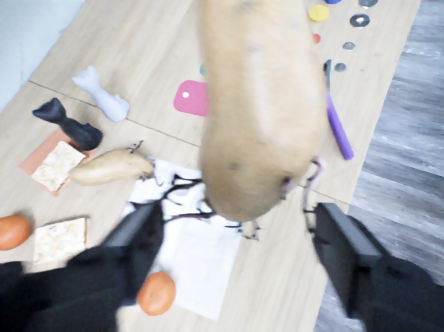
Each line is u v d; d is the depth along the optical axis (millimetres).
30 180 478
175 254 406
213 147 102
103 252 75
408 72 1416
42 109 390
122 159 409
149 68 533
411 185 1227
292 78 89
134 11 588
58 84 544
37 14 540
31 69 562
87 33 581
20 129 517
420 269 68
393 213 1196
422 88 1378
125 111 490
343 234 84
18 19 515
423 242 1148
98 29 582
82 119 510
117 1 603
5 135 515
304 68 91
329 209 101
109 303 51
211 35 92
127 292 83
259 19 84
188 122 482
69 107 522
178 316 379
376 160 1282
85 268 69
